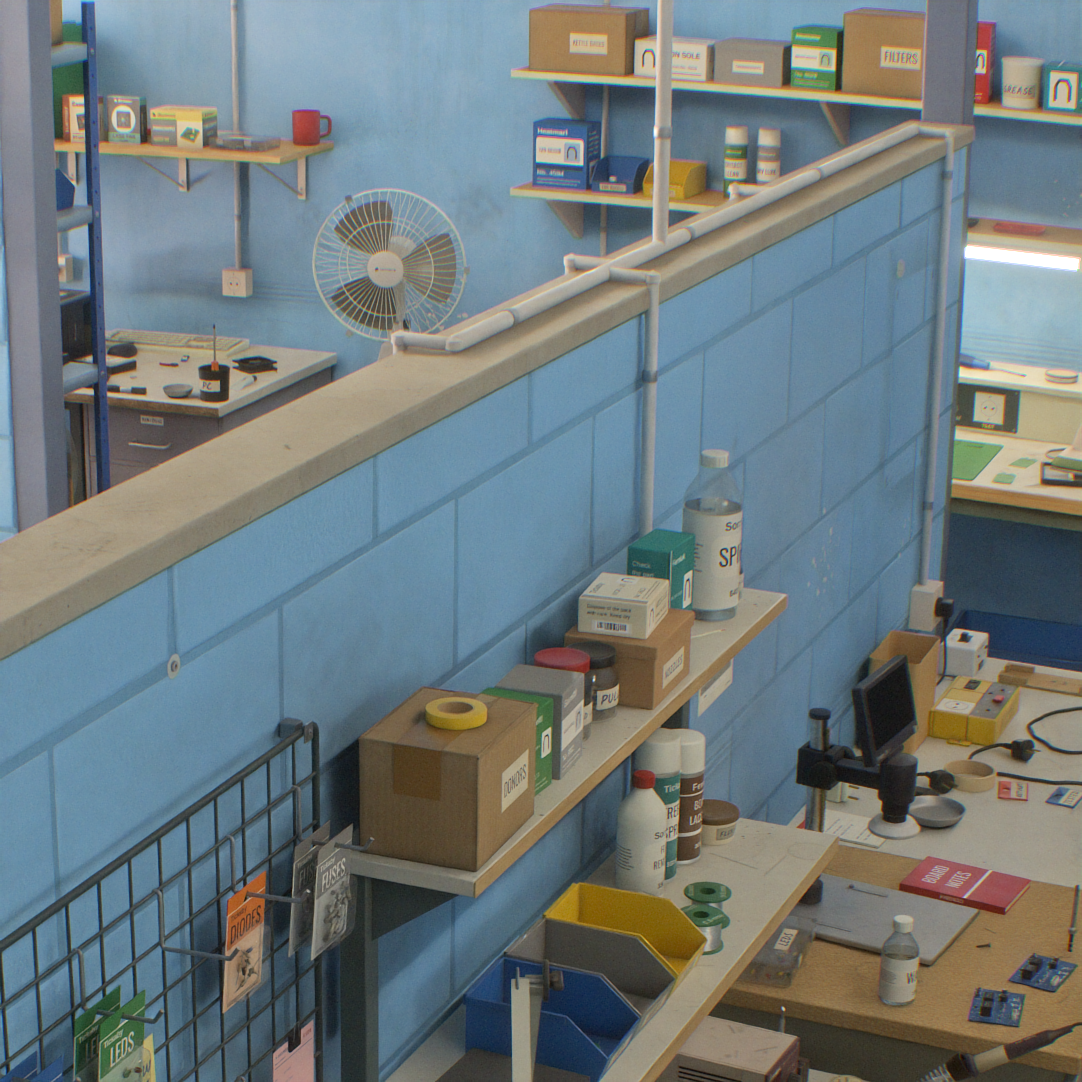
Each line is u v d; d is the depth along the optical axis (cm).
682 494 343.2
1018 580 672.4
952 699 456.1
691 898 316.6
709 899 316.1
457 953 300.4
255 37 709.2
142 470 701.8
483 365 276.3
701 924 309.7
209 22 713.5
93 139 541.7
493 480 284.9
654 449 330.1
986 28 602.8
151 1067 231.8
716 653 313.2
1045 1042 331.1
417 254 672.1
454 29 682.7
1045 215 631.9
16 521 540.6
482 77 684.7
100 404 565.4
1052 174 627.0
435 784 253.3
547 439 297.2
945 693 458.9
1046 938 377.1
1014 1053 332.5
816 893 384.6
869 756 363.3
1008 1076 350.1
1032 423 634.5
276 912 255.4
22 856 211.1
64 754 214.1
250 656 240.8
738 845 340.8
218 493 231.8
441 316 674.6
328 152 713.3
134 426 697.6
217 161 729.5
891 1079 358.5
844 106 639.1
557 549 305.9
